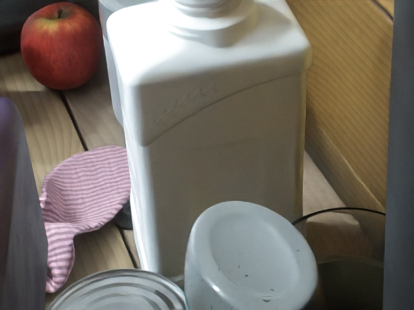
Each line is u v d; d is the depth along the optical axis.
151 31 0.462
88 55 0.713
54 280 0.567
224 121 0.476
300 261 0.343
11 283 0.287
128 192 0.634
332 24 0.597
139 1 0.623
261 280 0.340
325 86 0.634
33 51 0.704
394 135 0.255
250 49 0.454
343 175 0.646
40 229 0.361
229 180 0.504
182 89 0.455
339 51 0.597
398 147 0.253
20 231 0.313
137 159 0.484
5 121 0.326
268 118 0.482
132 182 0.549
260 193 0.515
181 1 0.448
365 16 0.549
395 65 0.243
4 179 0.304
